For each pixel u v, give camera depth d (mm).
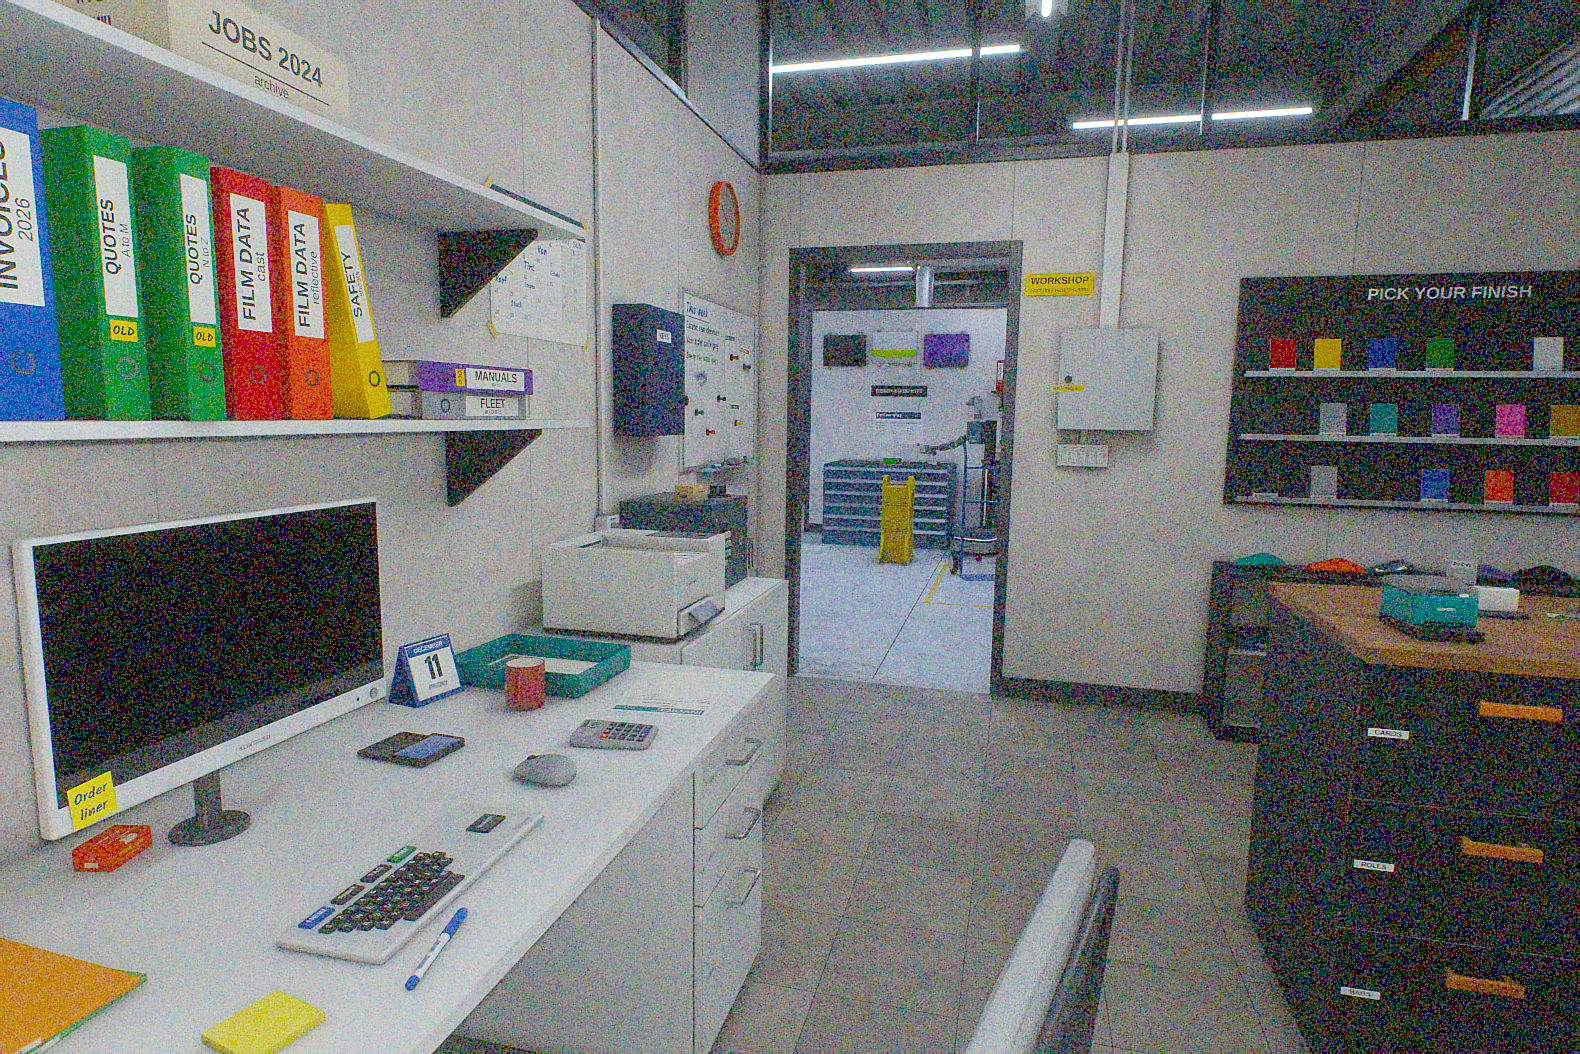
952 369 9629
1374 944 1785
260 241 1179
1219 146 3785
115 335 1000
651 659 2252
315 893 1118
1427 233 3637
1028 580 4219
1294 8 5127
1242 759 3555
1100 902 872
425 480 1984
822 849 2769
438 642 1896
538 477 2449
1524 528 3678
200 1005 906
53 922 1047
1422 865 1744
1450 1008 1763
